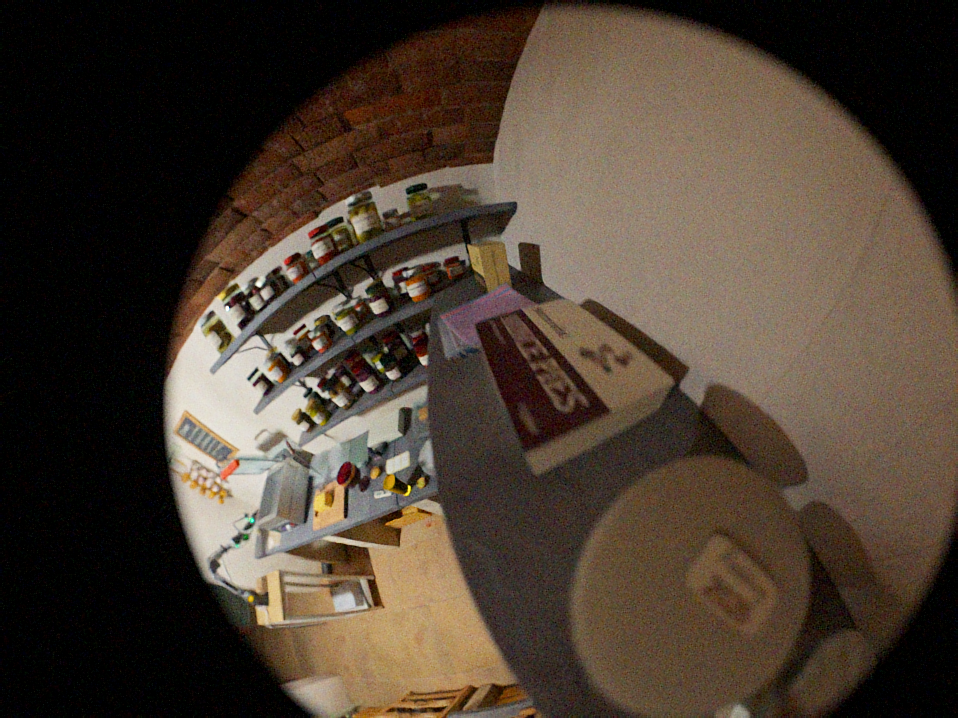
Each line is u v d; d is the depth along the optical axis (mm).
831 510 79
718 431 193
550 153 193
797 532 55
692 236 131
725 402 181
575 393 163
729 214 91
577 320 241
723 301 140
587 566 62
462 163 327
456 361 266
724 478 80
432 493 684
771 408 133
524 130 189
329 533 455
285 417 428
